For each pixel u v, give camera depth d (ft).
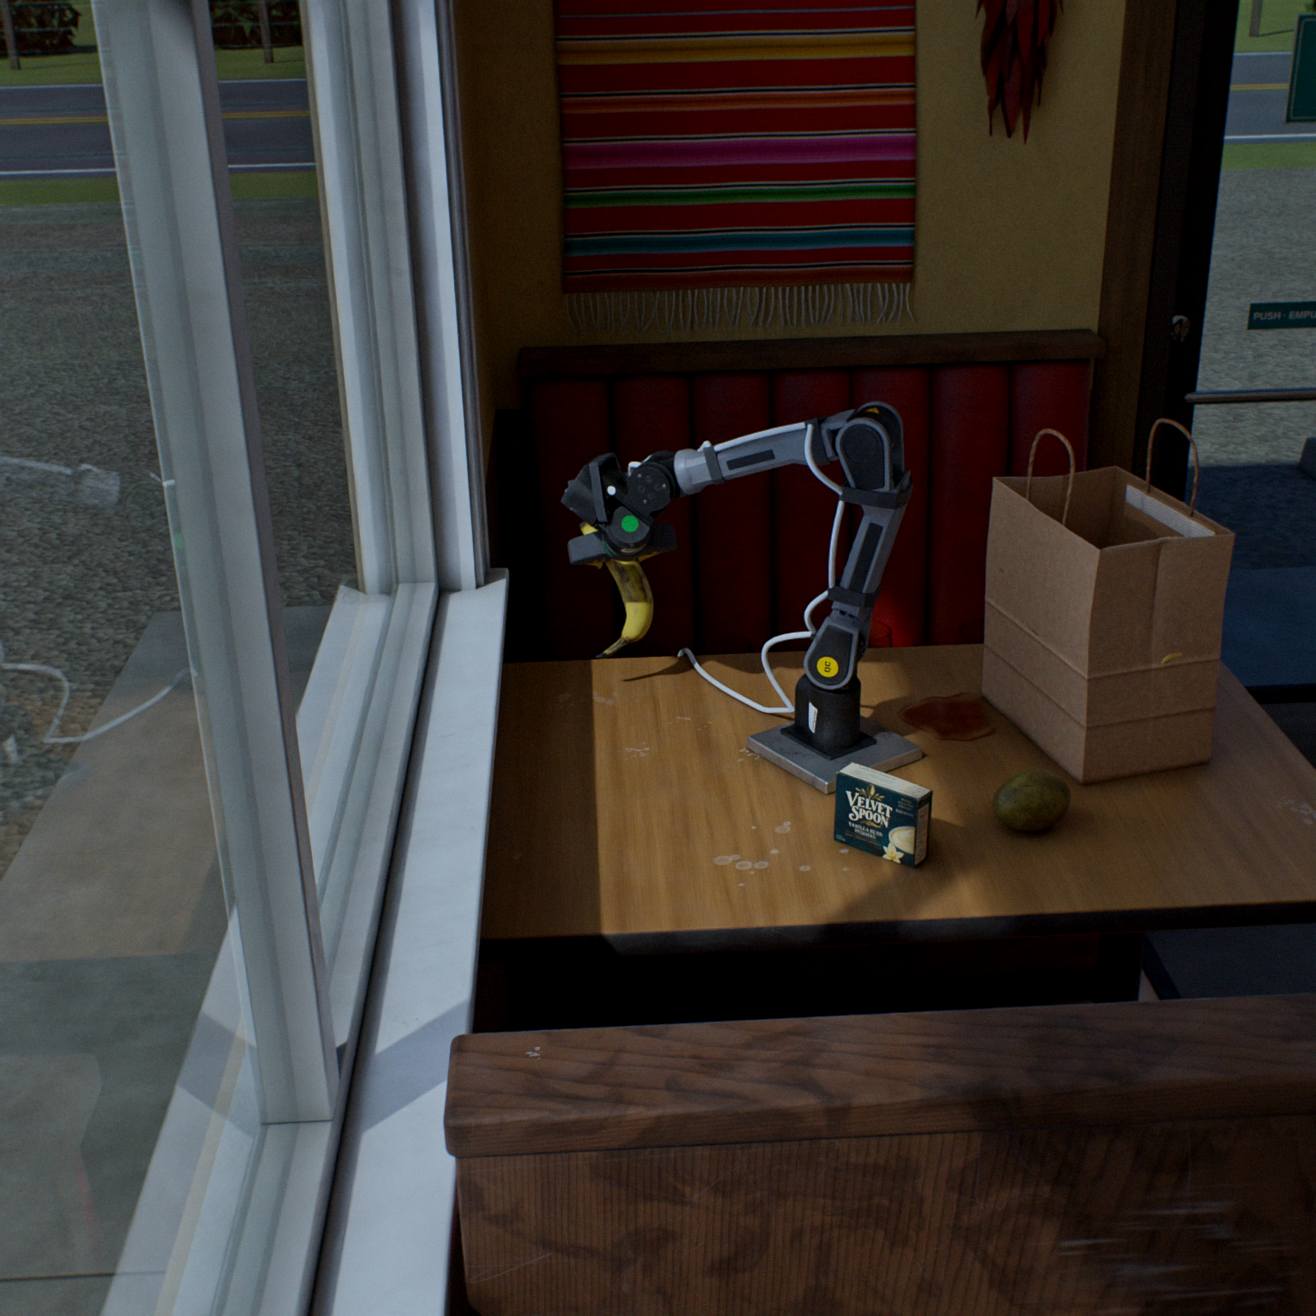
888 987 9.525
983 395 9.572
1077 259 9.631
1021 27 8.844
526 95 9.114
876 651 8.078
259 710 3.605
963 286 9.661
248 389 3.392
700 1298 3.768
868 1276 3.767
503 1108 3.560
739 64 9.072
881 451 6.381
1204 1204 3.732
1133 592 6.555
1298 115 9.652
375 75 6.425
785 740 7.121
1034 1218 3.723
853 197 9.398
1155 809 6.640
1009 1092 3.579
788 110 9.178
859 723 7.033
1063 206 9.505
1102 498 7.368
